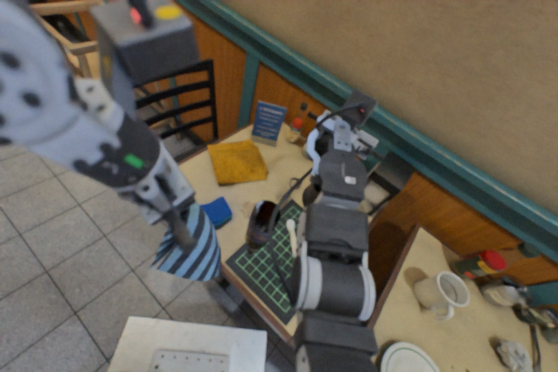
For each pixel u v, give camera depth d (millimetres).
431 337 624
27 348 987
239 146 849
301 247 274
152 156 172
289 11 782
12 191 1317
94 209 1355
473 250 807
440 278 662
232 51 1030
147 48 121
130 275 1207
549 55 493
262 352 753
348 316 245
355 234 271
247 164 799
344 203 291
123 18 123
